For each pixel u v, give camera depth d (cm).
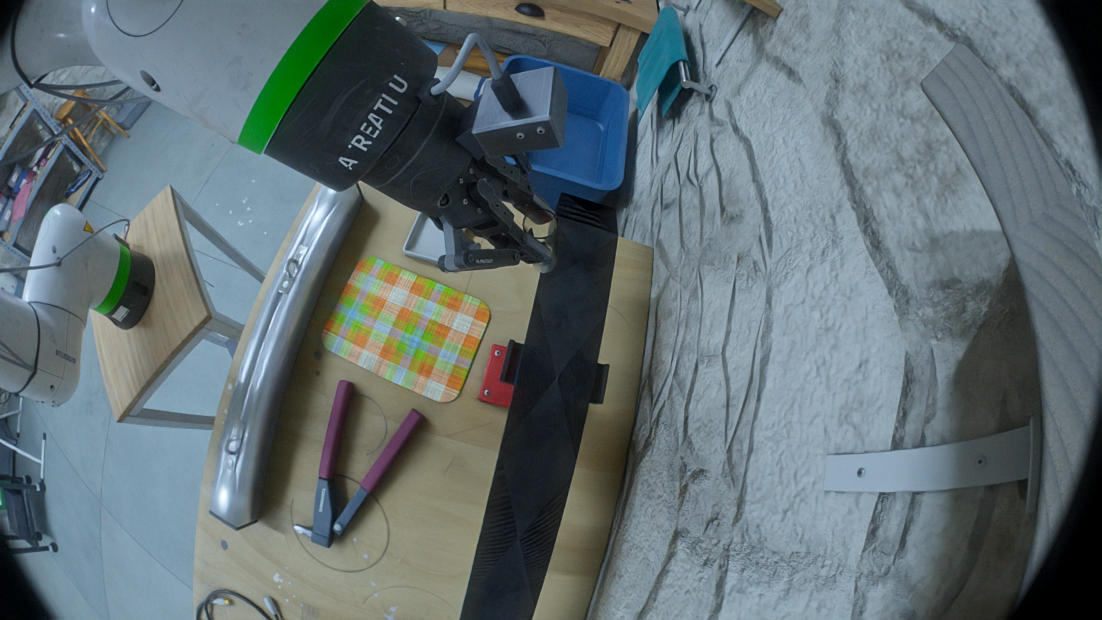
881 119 15.0
